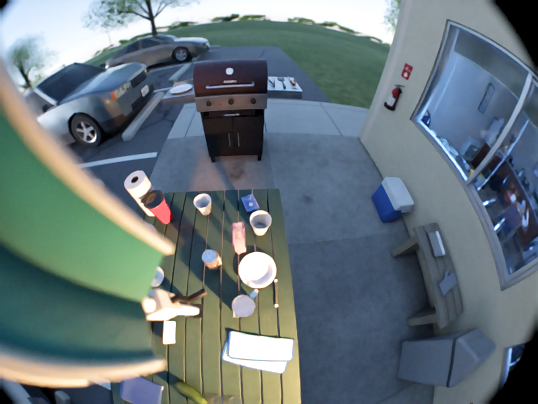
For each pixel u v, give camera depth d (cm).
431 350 58.0
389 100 157.2
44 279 7.4
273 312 62.3
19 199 5.2
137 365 9.9
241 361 50.7
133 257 16.7
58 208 8.2
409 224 155.9
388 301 118.5
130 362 9.7
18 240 5.6
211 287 68.1
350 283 132.4
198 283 68.9
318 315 119.3
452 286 77.3
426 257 98.0
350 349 99.7
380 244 151.3
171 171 208.5
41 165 6.3
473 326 46.4
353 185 194.9
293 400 40.1
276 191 96.3
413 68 112.2
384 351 92.6
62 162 7.3
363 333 106.0
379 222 165.6
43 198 7.0
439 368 40.9
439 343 54.7
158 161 220.1
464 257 79.0
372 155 222.0
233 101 148.3
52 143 6.4
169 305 35.8
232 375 47.4
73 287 10.7
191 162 216.7
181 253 76.4
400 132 160.0
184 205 91.5
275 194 95.2
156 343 52.7
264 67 135.1
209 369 48.4
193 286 68.1
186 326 58.2
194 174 204.7
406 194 145.1
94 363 6.3
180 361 49.4
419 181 140.0
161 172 208.0
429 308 101.9
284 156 221.5
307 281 136.1
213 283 69.1
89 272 12.4
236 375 47.4
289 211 175.4
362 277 134.4
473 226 73.4
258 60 136.5
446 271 85.9
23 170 5.1
